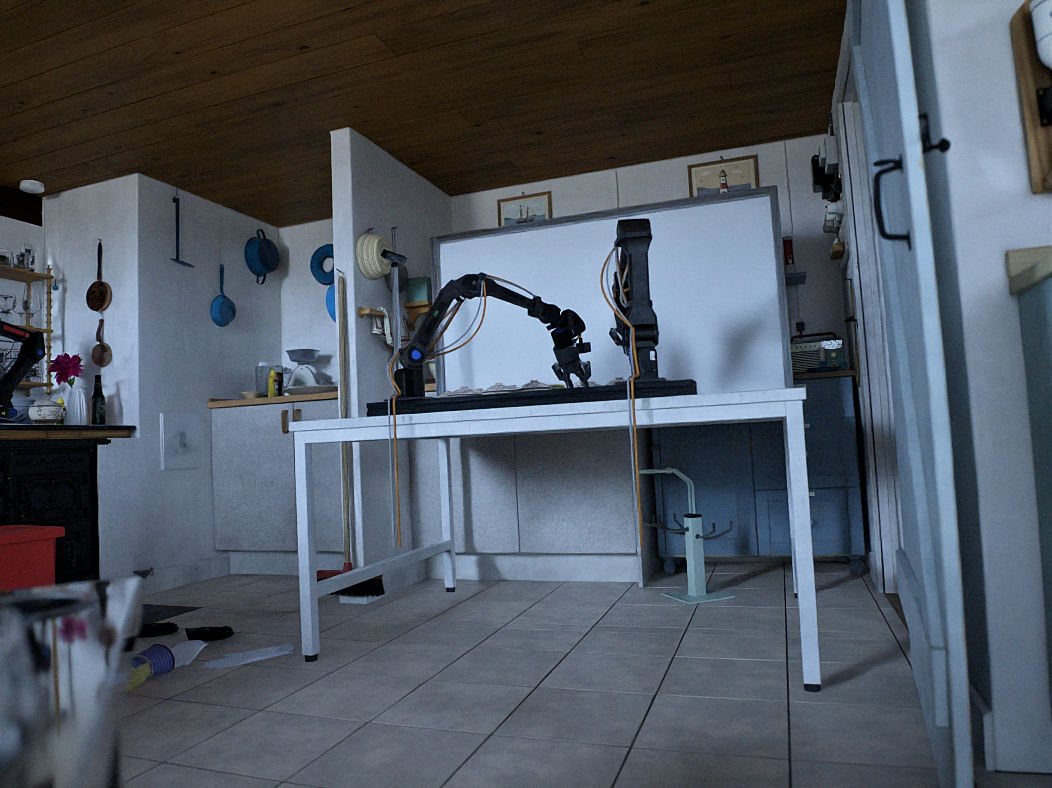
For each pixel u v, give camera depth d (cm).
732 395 173.0
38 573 190.2
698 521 270.8
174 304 352.0
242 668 205.8
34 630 59.4
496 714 162.6
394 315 273.1
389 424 197.7
